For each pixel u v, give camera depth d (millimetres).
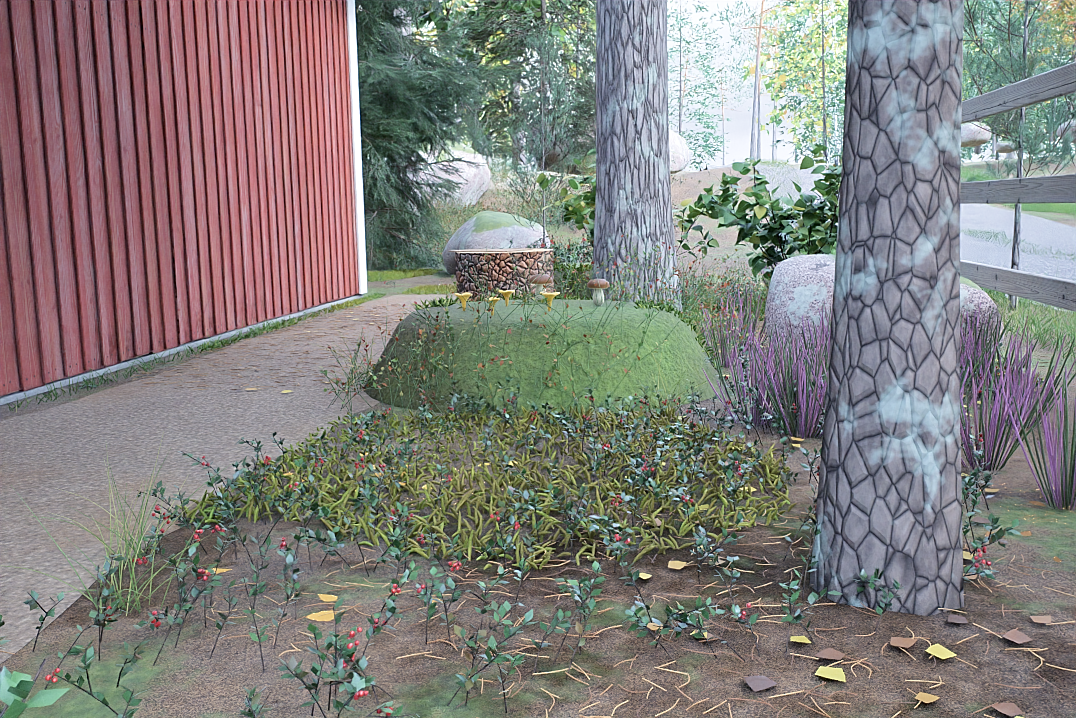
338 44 6727
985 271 4023
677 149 22089
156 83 4340
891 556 1499
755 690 1253
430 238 11144
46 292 3574
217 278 4926
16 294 3386
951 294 1459
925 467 1470
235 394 3410
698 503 2035
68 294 3704
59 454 2598
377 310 6139
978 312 3369
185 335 4600
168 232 4444
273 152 5605
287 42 5789
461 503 2014
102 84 3900
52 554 1828
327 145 6465
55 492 2240
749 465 2178
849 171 1494
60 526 1993
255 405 3207
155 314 4301
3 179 3324
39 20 3510
